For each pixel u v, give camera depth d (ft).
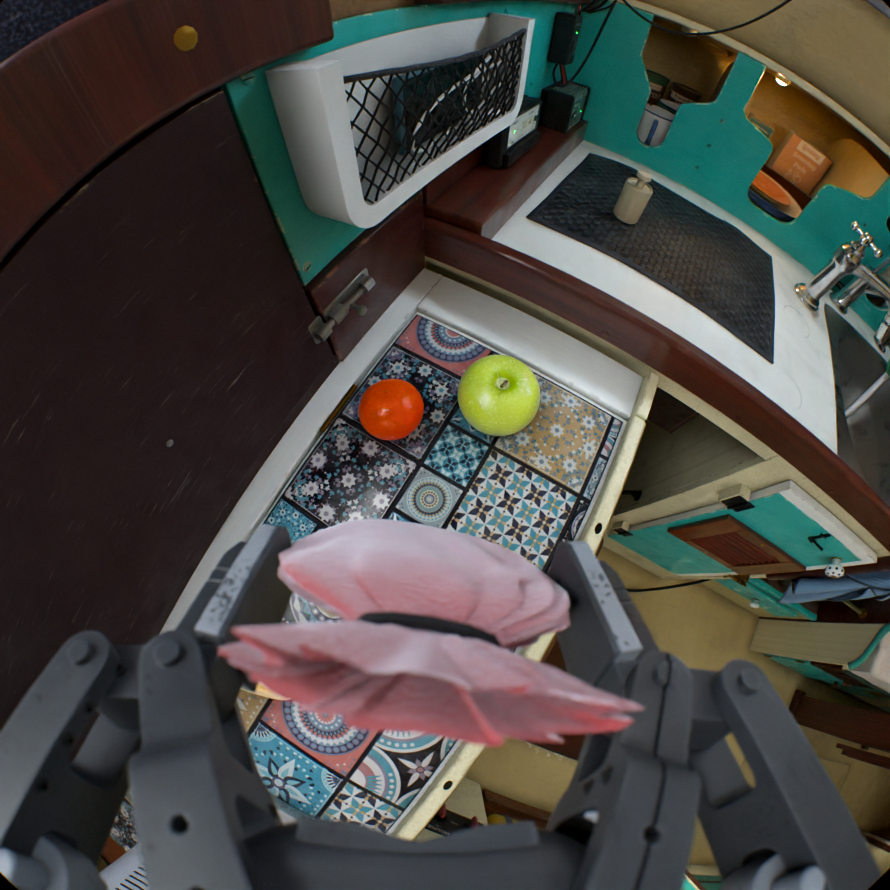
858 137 1.061
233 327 0.688
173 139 0.336
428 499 1.060
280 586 0.263
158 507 0.699
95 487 0.505
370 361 1.225
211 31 0.243
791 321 1.247
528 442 1.126
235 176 0.477
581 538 1.001
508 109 0.948
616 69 1.213
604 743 0.170
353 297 1.010
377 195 0.710
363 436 1.126
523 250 1.283
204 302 0.582
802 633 2.466
